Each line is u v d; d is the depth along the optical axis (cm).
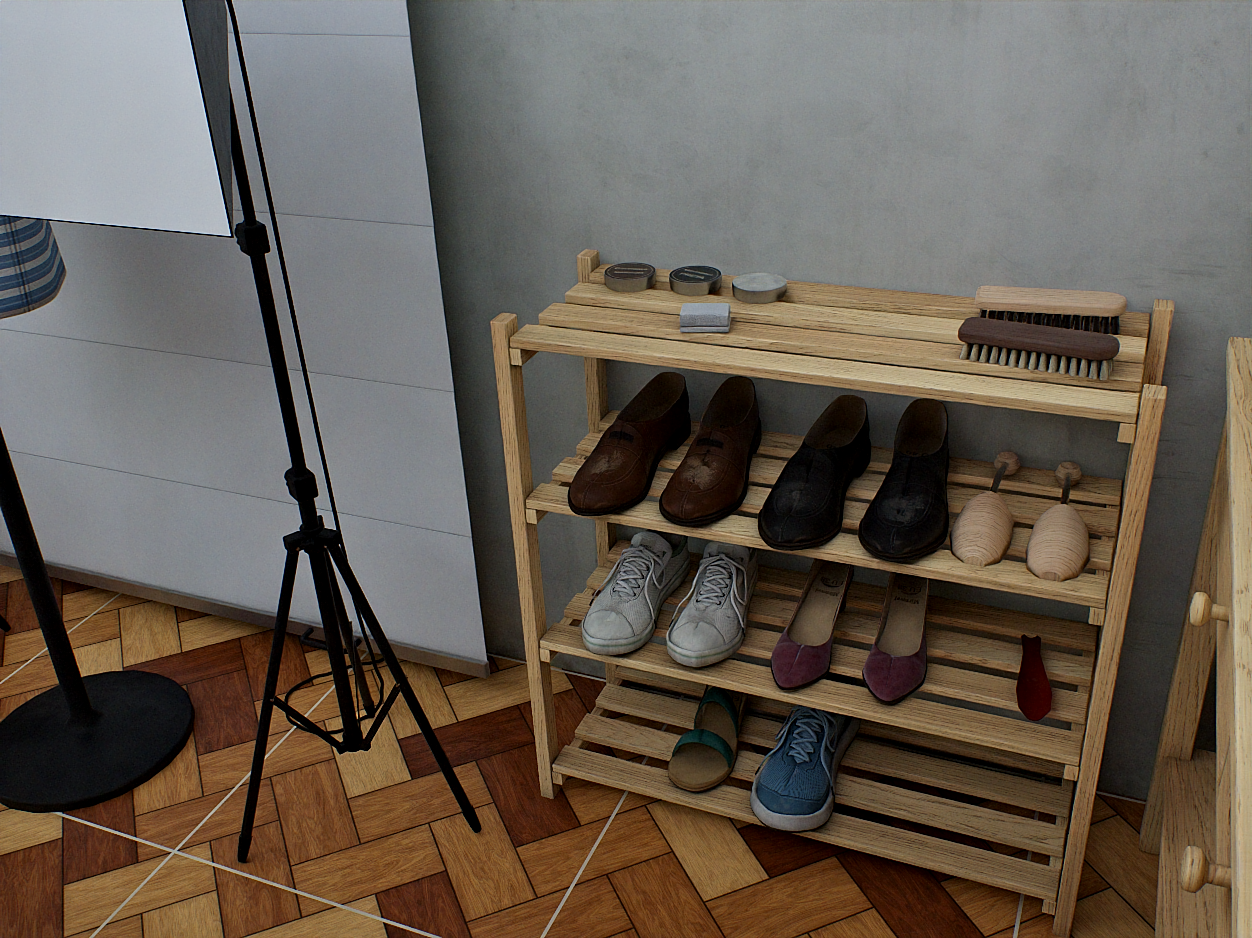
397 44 158.6
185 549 221.9
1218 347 148.4
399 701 211.1
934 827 179.3
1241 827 75.7
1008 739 151.1
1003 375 137.7
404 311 177.9
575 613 179.9
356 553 204.8
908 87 148.7
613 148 167.5
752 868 174.2
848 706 158.0
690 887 171.8
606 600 173.1
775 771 173.4
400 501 195.5
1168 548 162.6
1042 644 176.8
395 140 165.4
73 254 199.0
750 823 181.9
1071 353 132.6
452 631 204.4
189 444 208.8
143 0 105.2
